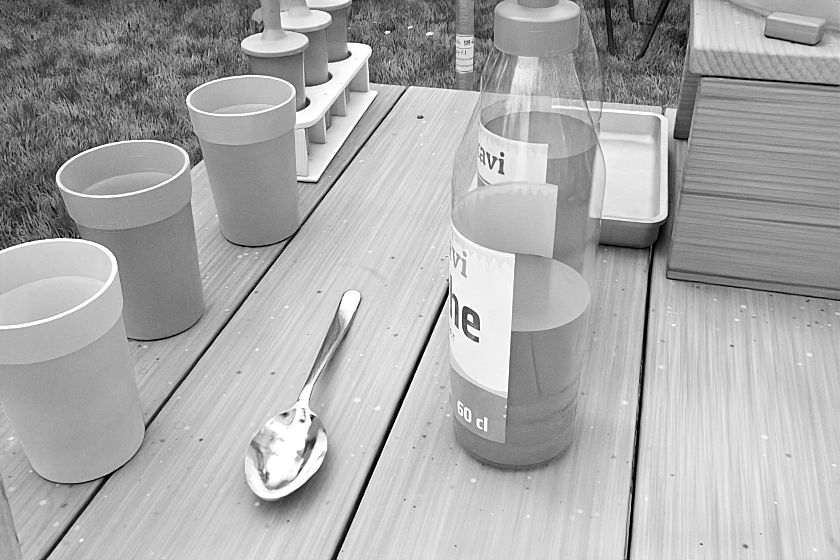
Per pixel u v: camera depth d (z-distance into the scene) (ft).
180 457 1.417
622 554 1.239
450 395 1.395
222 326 1.739
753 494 1.326
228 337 1.692
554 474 1.369
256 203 1.906
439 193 2.191
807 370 1.574
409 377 1.593
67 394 1.256
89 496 1.358
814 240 1.696
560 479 1.360
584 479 1.359
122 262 1.563
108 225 1.505
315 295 1.811
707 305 1.752
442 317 1.734
